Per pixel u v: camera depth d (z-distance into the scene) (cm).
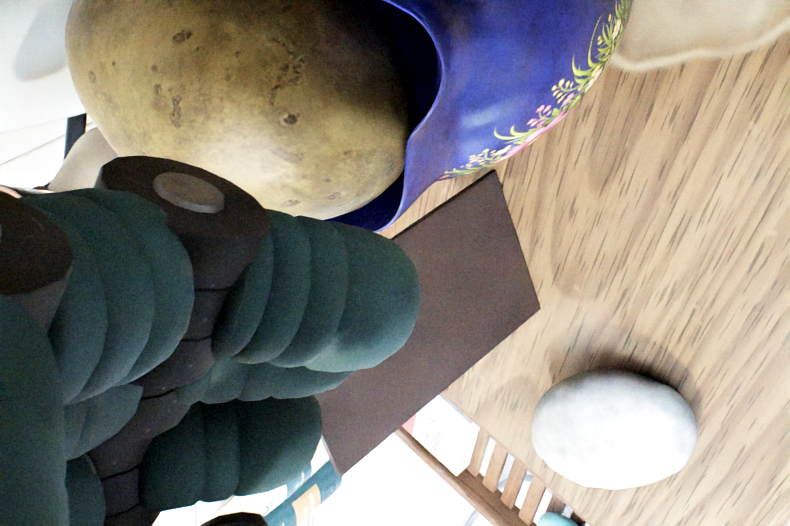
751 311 38.2
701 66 34.6
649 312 42.0
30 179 75.8
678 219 38.5
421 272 41.6
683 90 35.6
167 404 9.4
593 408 42.5
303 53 23.7
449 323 42.8
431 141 26.8
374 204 30.9
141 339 6.6
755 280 37.4
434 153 27.3
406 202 27.4
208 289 7.3
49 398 5.0
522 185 43.6
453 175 30.5
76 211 6.5
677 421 41.2
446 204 42.4
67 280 5.9
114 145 25.1
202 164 24.1
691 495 45.8
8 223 5.9
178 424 10.6
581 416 42.8
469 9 26.7
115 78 24.2
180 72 23.4
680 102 35.9
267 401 11.1
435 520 196.2
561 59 29.2
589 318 44.8
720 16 33.0
